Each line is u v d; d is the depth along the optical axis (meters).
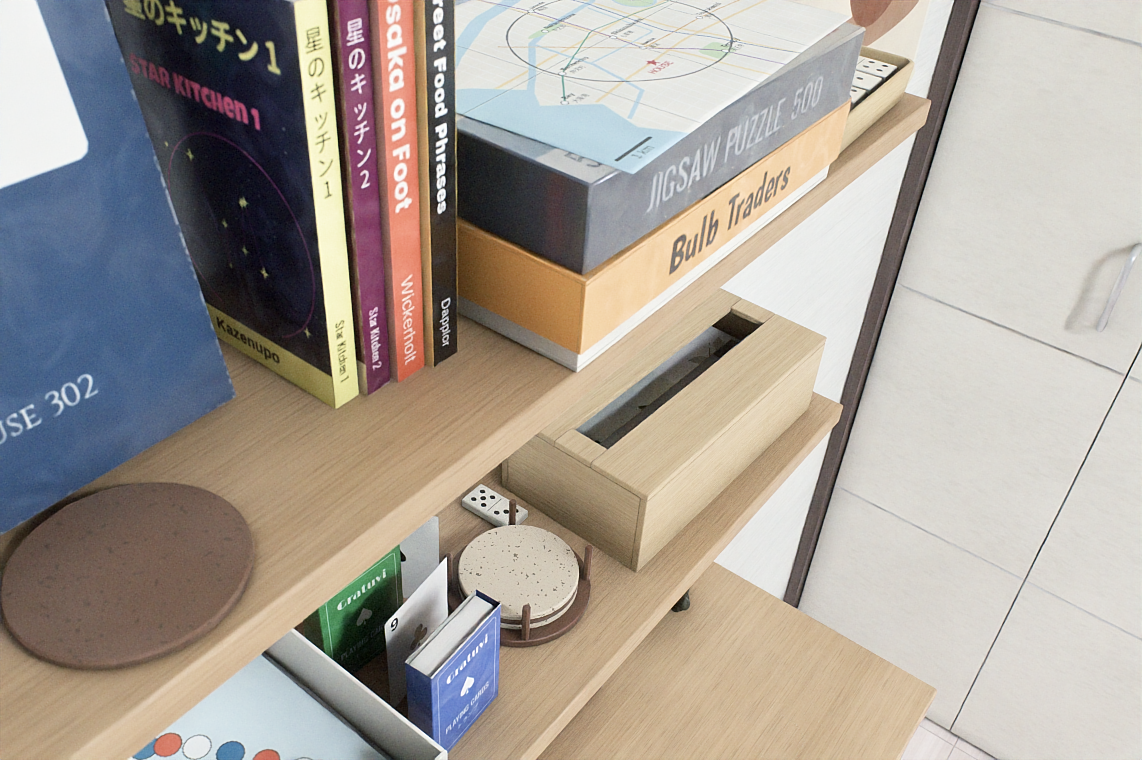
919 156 1.468
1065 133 1.357
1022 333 1.524
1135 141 1.311
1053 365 1.518
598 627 0.734
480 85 0.494
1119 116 1.308
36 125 0.358
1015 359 1.550
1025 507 1.660
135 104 0.384
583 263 0.448
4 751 0.322
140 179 0.392
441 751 0.546
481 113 0.470
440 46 0.396
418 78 0.399
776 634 1.165
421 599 0.649
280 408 0.455
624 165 0.439
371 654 0.698
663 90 0.500
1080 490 1.587
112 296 0.393
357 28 0.369
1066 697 1.788
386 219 0.422
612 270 0.465
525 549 0.758
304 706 0.607
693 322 0.893
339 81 0.376
